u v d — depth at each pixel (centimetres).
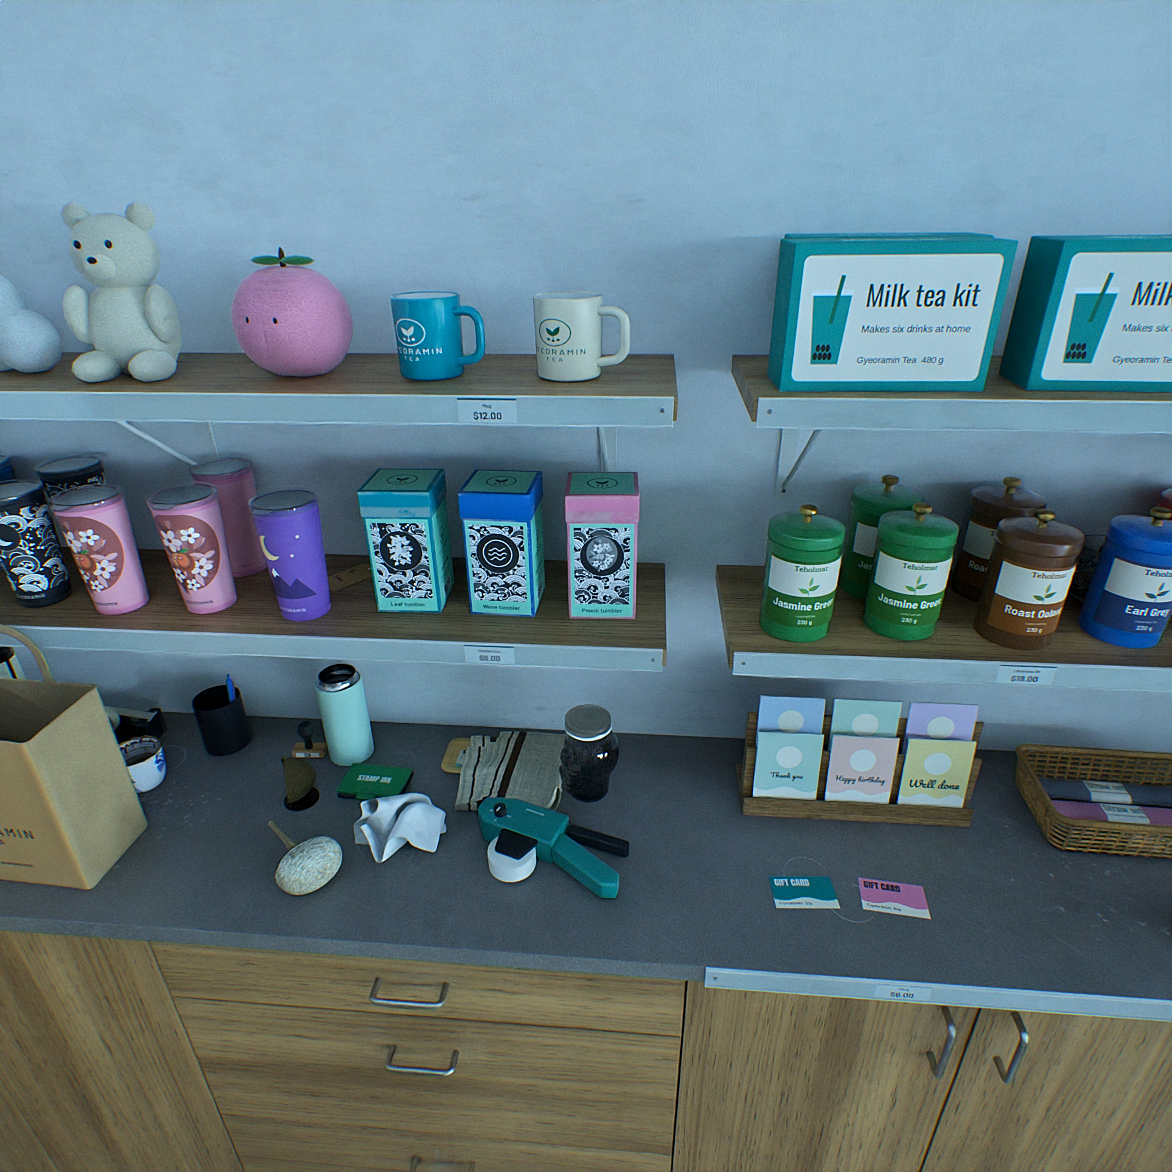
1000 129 88.9
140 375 89.7
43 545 105.1
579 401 81.9
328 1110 121.7
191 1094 123.1
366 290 103.7
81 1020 116.0
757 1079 107.6
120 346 91.3
